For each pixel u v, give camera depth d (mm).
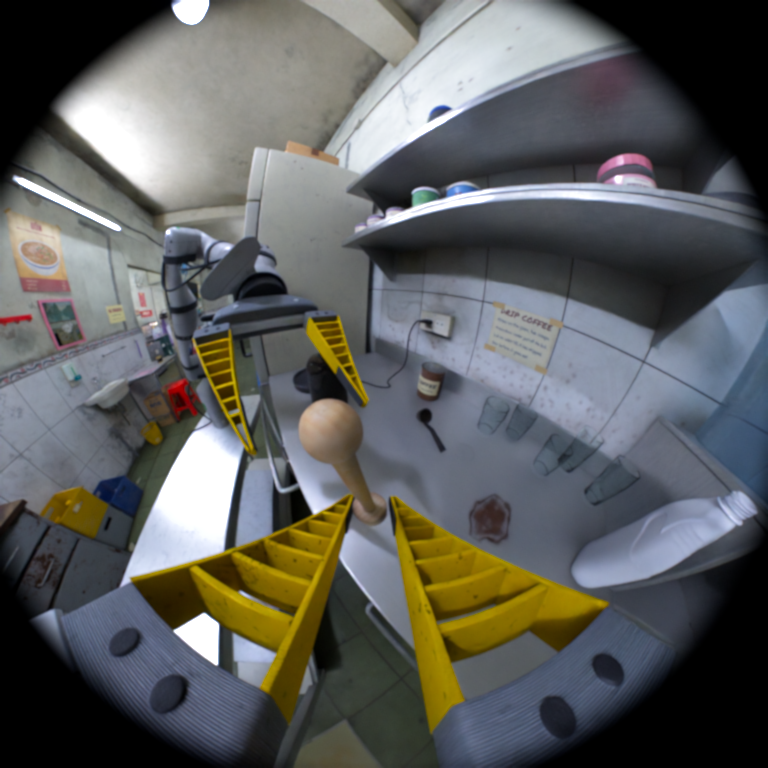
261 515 510
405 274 609
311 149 278
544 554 79
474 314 440
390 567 128
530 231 154
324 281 626
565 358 237
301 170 286
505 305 346
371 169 263
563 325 225
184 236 131
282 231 410
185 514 158
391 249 549
